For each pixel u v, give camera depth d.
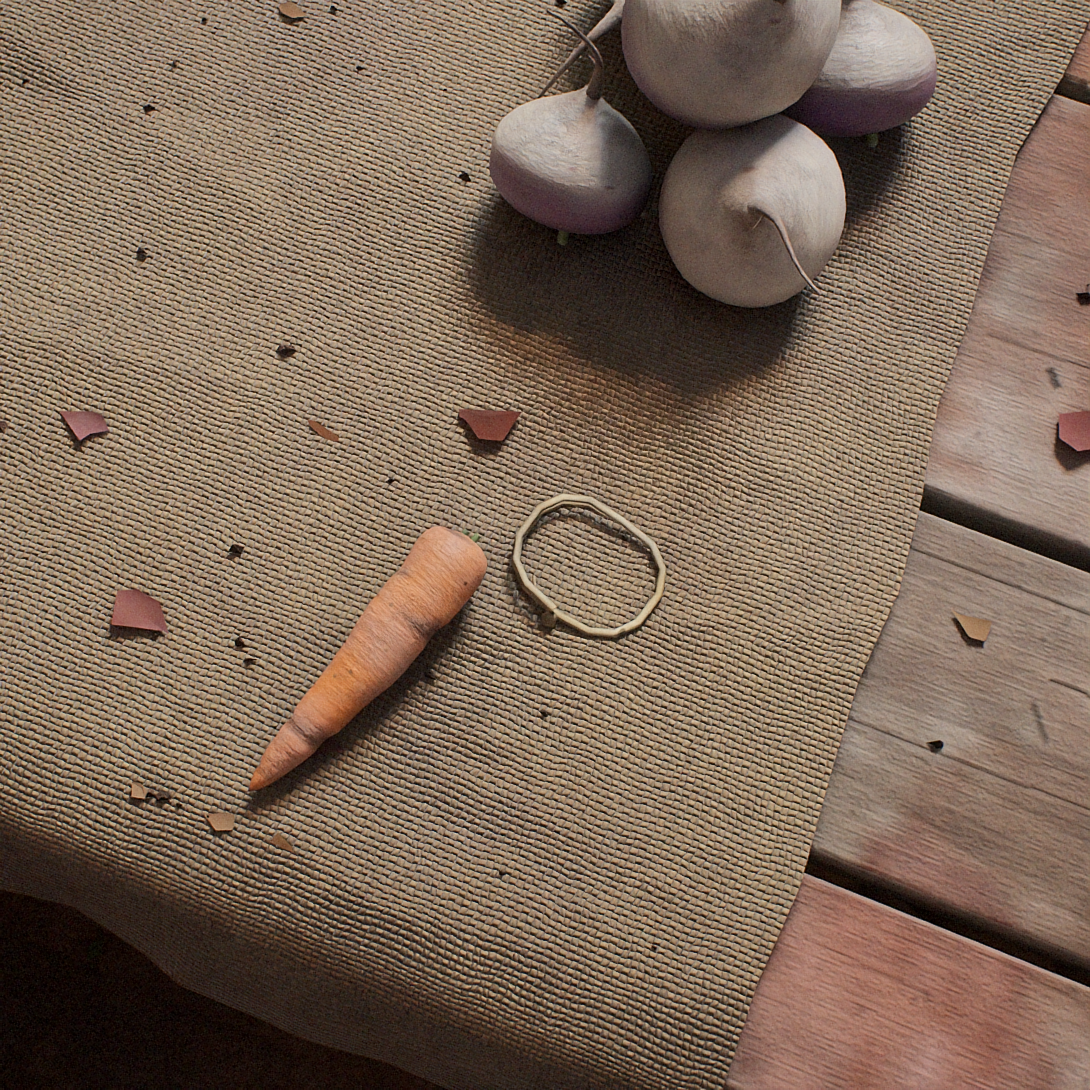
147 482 0.571
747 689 0.551
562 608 0.560
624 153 0.565
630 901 0.533
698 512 0.568
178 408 0.579
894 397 0.580
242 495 0.570
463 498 0.570
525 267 0.594
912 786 0.546
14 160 0.604
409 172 0.604
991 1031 0.525
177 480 0.571
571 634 0.557
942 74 0.615
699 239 0.559
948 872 0.539
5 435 0.575
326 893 0.533
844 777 0.547
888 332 0.587
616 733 0.548
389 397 0.580
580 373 0.583
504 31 0.620
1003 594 0.564
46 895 0.564
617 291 0.592
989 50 0.618
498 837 0.538
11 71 0.613
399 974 0.529
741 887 0.533
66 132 0.608
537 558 0.565
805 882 0.538
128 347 0.585
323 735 0.535
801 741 0.546
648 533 0.566
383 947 0.529
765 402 0.580
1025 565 0.567
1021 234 0.602
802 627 0.556
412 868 0.536
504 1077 0.537
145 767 0.545
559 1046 0.525
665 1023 0.523
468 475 0.572
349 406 0.579
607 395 0.581
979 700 0.554
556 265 0.594
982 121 0.610
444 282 0.593
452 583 0.537
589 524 0.568
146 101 0.612
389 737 0.548
